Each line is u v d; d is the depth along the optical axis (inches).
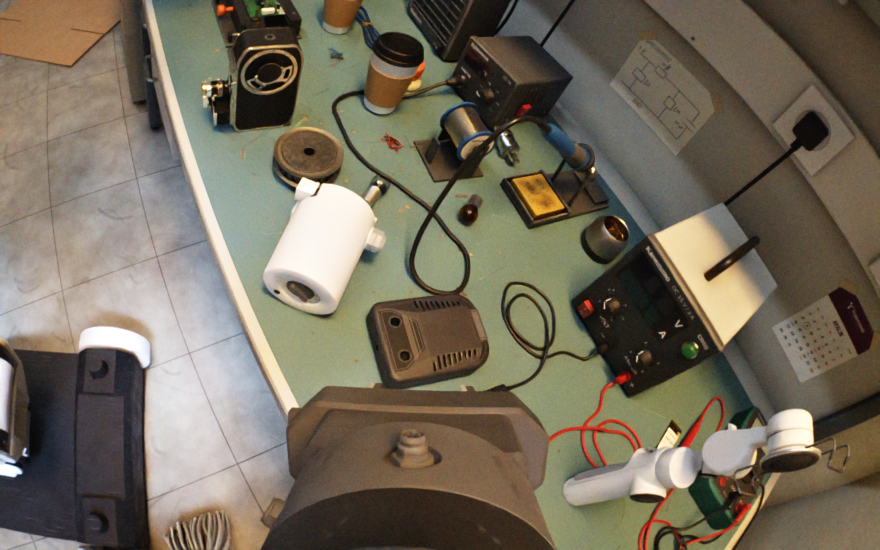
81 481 29.56
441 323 17.85
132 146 55.75
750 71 18.95
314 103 23.31
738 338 25.42
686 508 18.52
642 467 13.51
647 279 17.93
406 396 8.45
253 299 17.09
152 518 36.15
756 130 20.86
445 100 26.92
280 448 44.87
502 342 19.88
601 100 28.61
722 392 23.00
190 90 21.06
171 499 37.95
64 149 51.36
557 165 27.34
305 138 20.24
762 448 19.93
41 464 29.05
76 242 46.53
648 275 17.84
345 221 16.72
